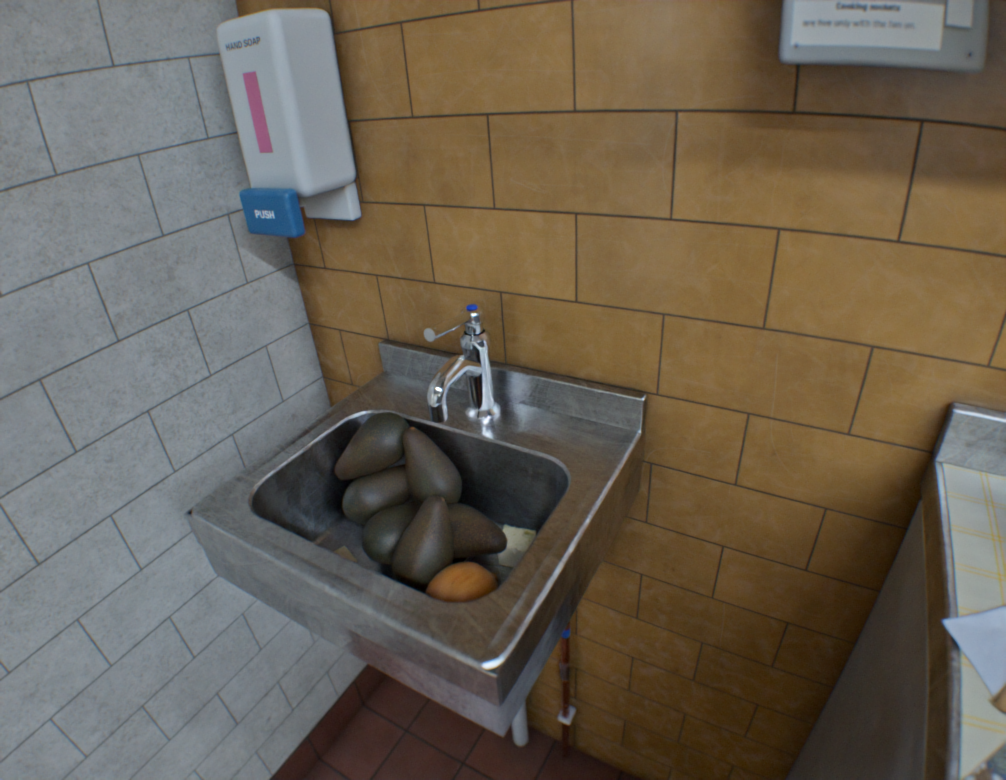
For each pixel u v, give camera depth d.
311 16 0.595
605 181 0.562
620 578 0.827
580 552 0.543
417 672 0.490
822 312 0.514
